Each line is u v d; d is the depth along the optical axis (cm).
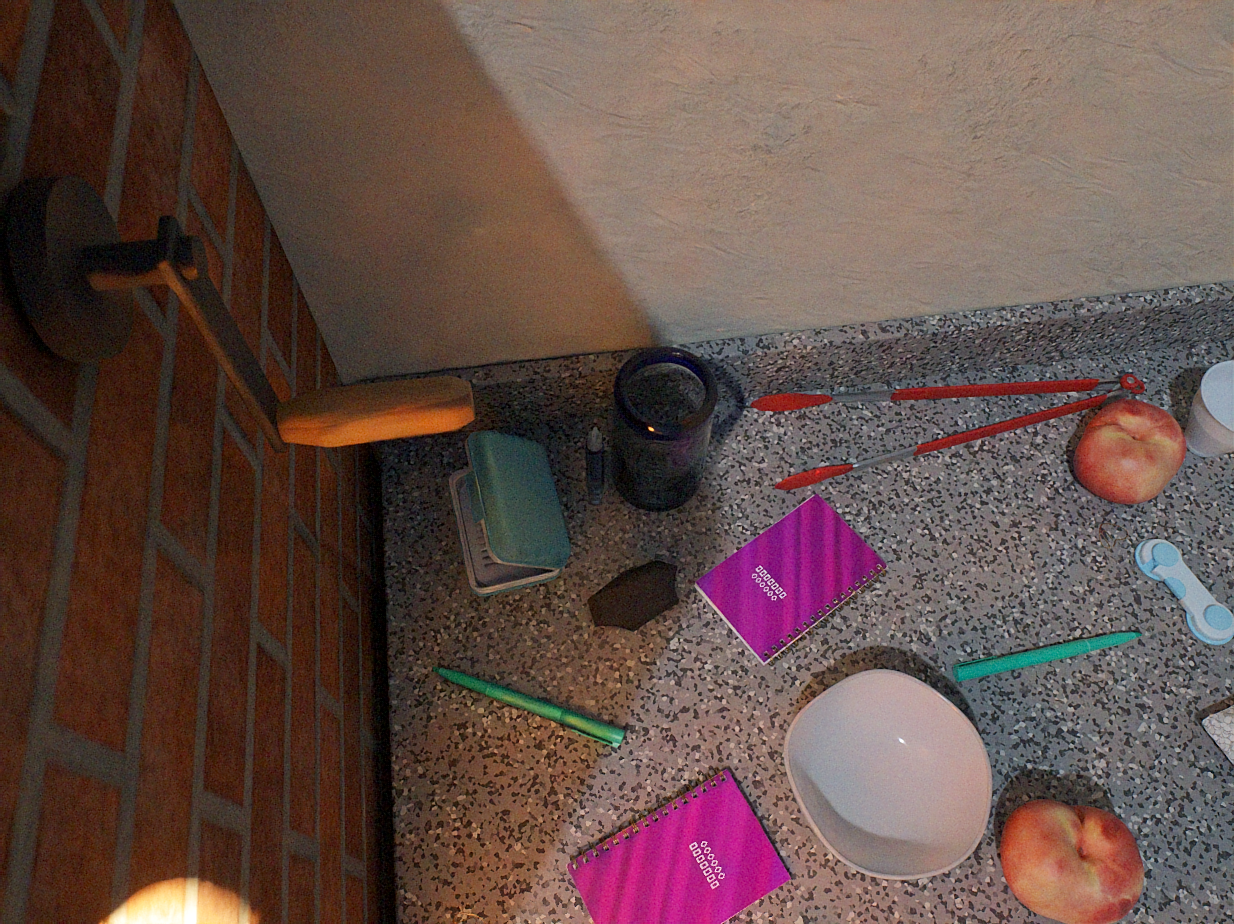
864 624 81.9
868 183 71.4
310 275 71.4
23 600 29.5
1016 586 83.7
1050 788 75.6
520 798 74.9
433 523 86.0
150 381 41.5
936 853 69.3
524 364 84.6
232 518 50.0
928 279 83.2
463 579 83.5
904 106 65.1
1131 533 86.2
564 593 83.0
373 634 83.6
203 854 40.9
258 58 54.8
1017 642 81.3
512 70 58.0
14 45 33.2
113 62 41.7
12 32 33.2
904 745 75.5
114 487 36.7
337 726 66.9
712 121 63.8
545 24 55.5
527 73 58.3
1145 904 71.7
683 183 68.6
